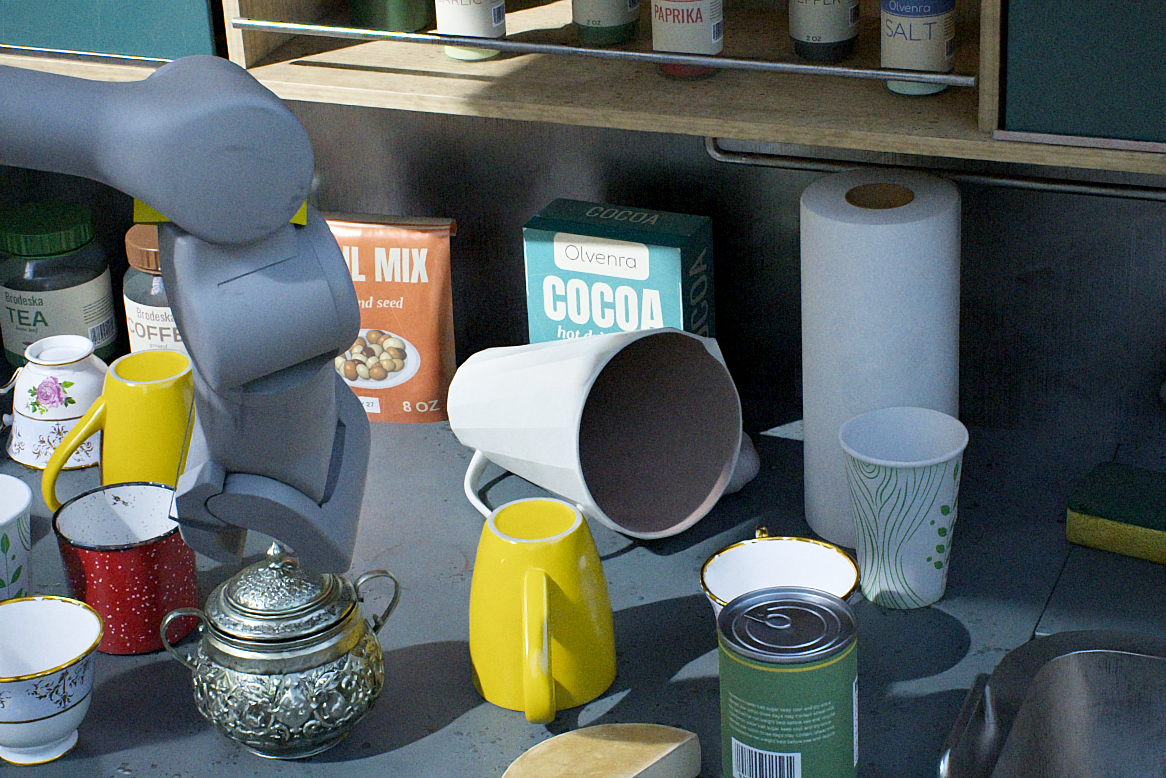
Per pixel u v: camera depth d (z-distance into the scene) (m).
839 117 1.657
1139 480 1.779
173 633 1.699
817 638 1.468
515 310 2.028
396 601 1.596
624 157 1.941
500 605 1.594
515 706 1.615
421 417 1.973
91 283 2.032
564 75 1.751
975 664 1.643
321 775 1.566
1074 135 1.592
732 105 1.685
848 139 1.638
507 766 1.565
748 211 1.924
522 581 1.582
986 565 1.751
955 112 1.655
